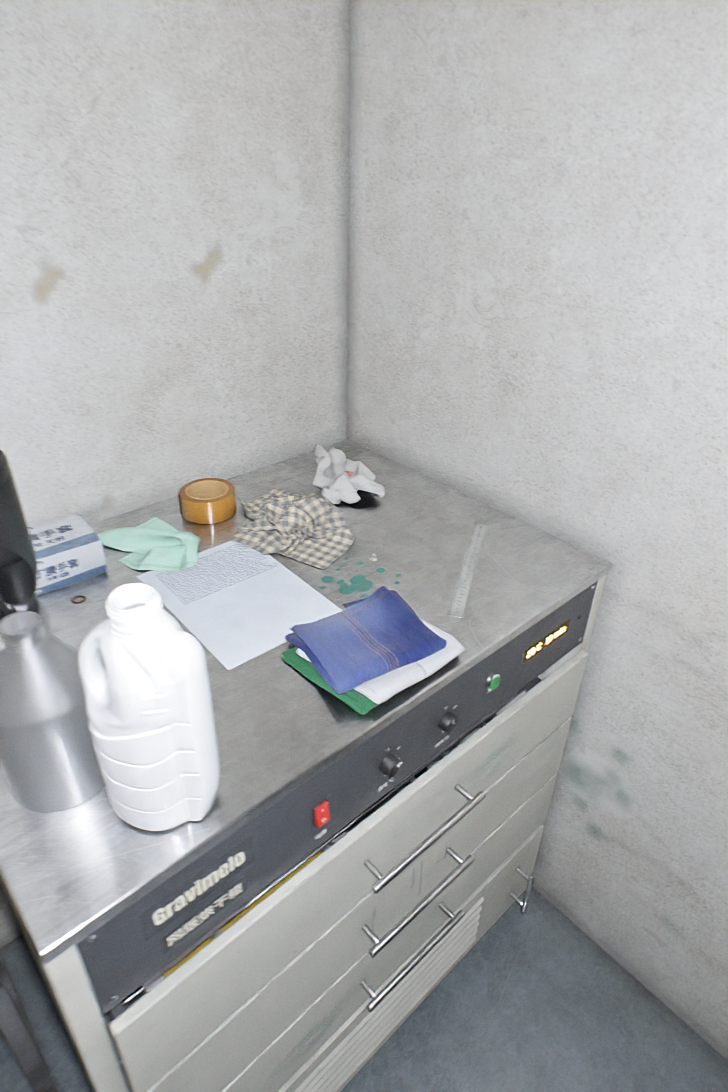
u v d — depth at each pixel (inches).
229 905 31.92
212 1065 35.82
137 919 27.63
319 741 32.88
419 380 56.58
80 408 47.65
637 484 44.87
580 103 39.35
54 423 46.86
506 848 55.76
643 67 36.36
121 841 28.19
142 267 46.57
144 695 24.29
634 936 60.65
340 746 32.66
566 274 43.52
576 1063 56.88
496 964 63.19
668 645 47.42
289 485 56.10
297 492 55.06
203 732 26.41
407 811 39.55
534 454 50.31
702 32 33.96
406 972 46.05
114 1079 31.31
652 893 57.09
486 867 54.18
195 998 31.89
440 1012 59.74
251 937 33.14
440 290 51.62
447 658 37.11
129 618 23.49
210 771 27.74
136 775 26.57
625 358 42.50
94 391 47.82
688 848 52.49
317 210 54.06
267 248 52.42
